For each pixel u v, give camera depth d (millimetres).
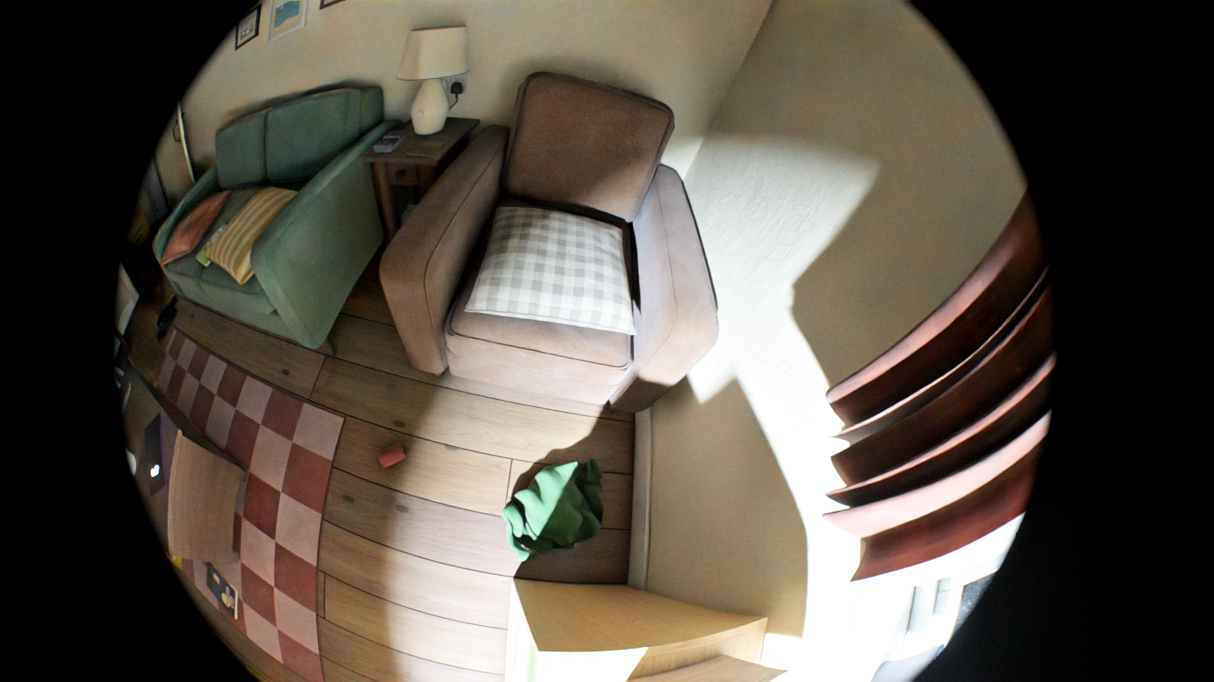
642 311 829
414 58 550
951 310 129
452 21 607
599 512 925
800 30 370
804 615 258
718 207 850
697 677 213
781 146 553
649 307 788
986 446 69
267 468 644
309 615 424
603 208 977
